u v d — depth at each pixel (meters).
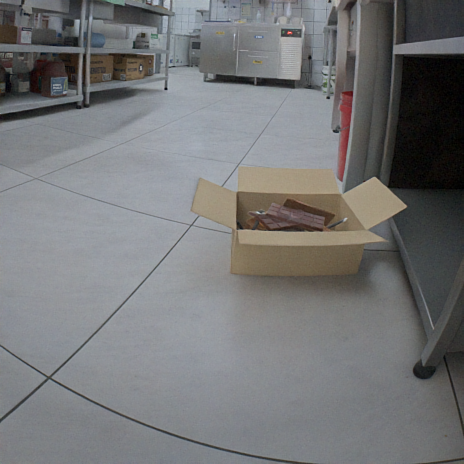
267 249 0.640
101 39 2.734
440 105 0.857
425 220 0.666
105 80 2.935
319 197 0.833
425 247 0.548
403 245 0.576
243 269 0.645
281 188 0.863
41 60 2.368
